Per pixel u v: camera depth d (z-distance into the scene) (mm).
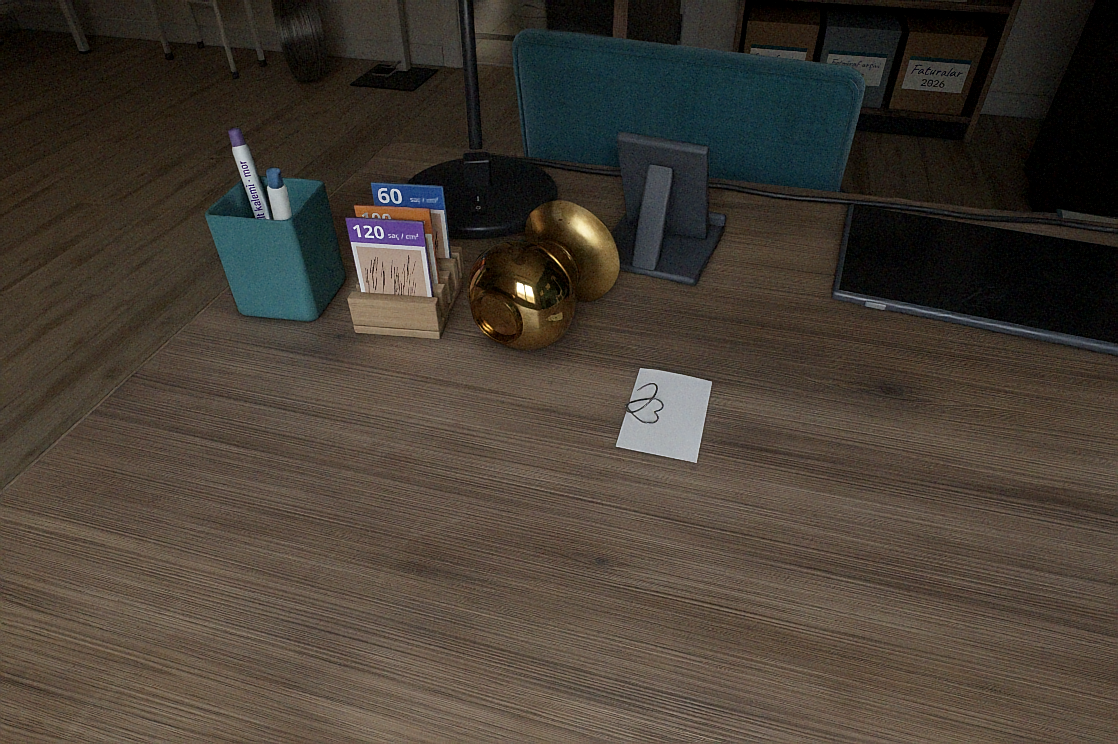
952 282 634
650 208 639
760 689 370
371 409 529
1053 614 401
